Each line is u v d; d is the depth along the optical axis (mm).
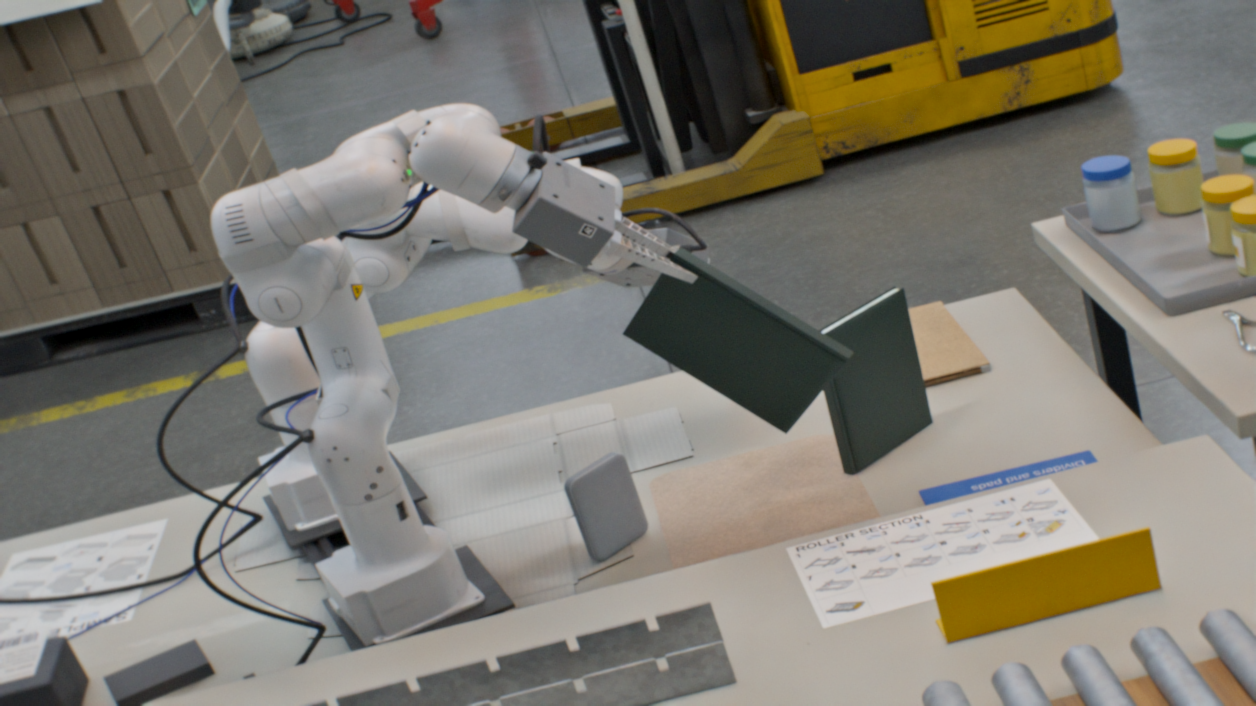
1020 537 1808
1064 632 1645
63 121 5174
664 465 2335
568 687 1663
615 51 5530
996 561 1778
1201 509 1784
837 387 2142
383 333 5146
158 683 2069
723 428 2396
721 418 2425
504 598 2037
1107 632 1630
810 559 1858
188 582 2326
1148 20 6328
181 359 5315
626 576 2097
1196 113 5344
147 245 5367
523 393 4538
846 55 5464
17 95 5131
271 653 2113
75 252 5360
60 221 5312
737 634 1760
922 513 1894
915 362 2232
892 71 5512
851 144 5538
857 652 1688
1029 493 1883
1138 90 5654
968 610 1656
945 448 2211
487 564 2190
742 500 2198
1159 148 2448
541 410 2577
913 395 2241
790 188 5524
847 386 2153
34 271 5378
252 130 6125
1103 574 1658
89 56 5094
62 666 2075
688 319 1919
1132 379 2616
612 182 2125
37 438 4986
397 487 1985
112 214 5314
